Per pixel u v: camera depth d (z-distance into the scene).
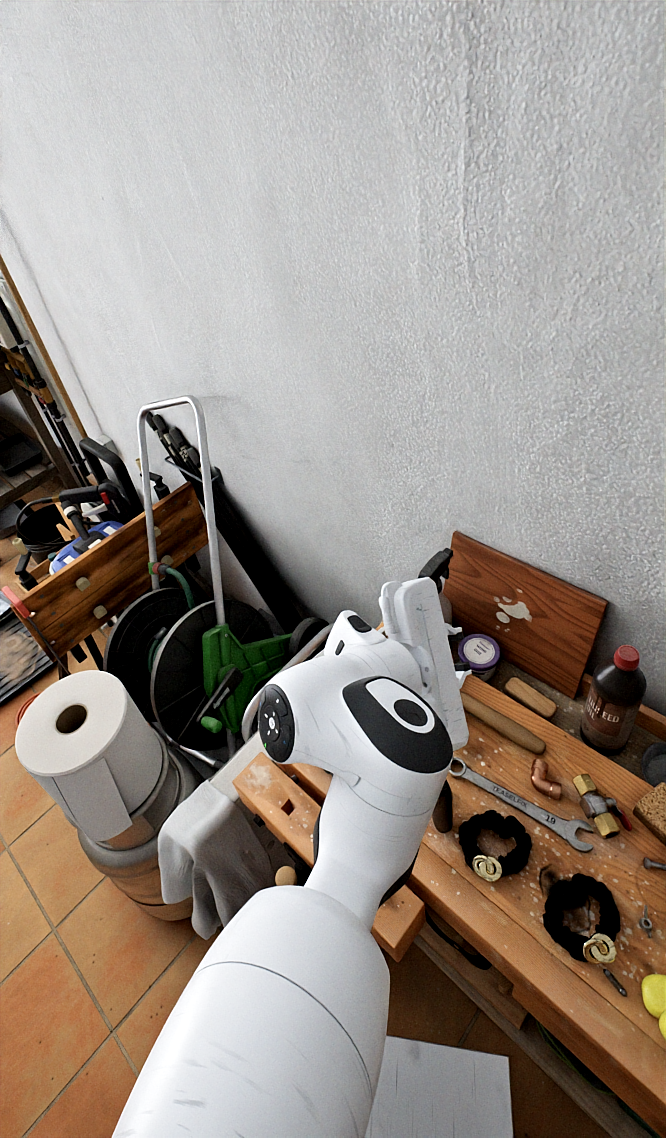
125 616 1.637
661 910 0.816
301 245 1.037
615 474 0.856
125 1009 1.520
